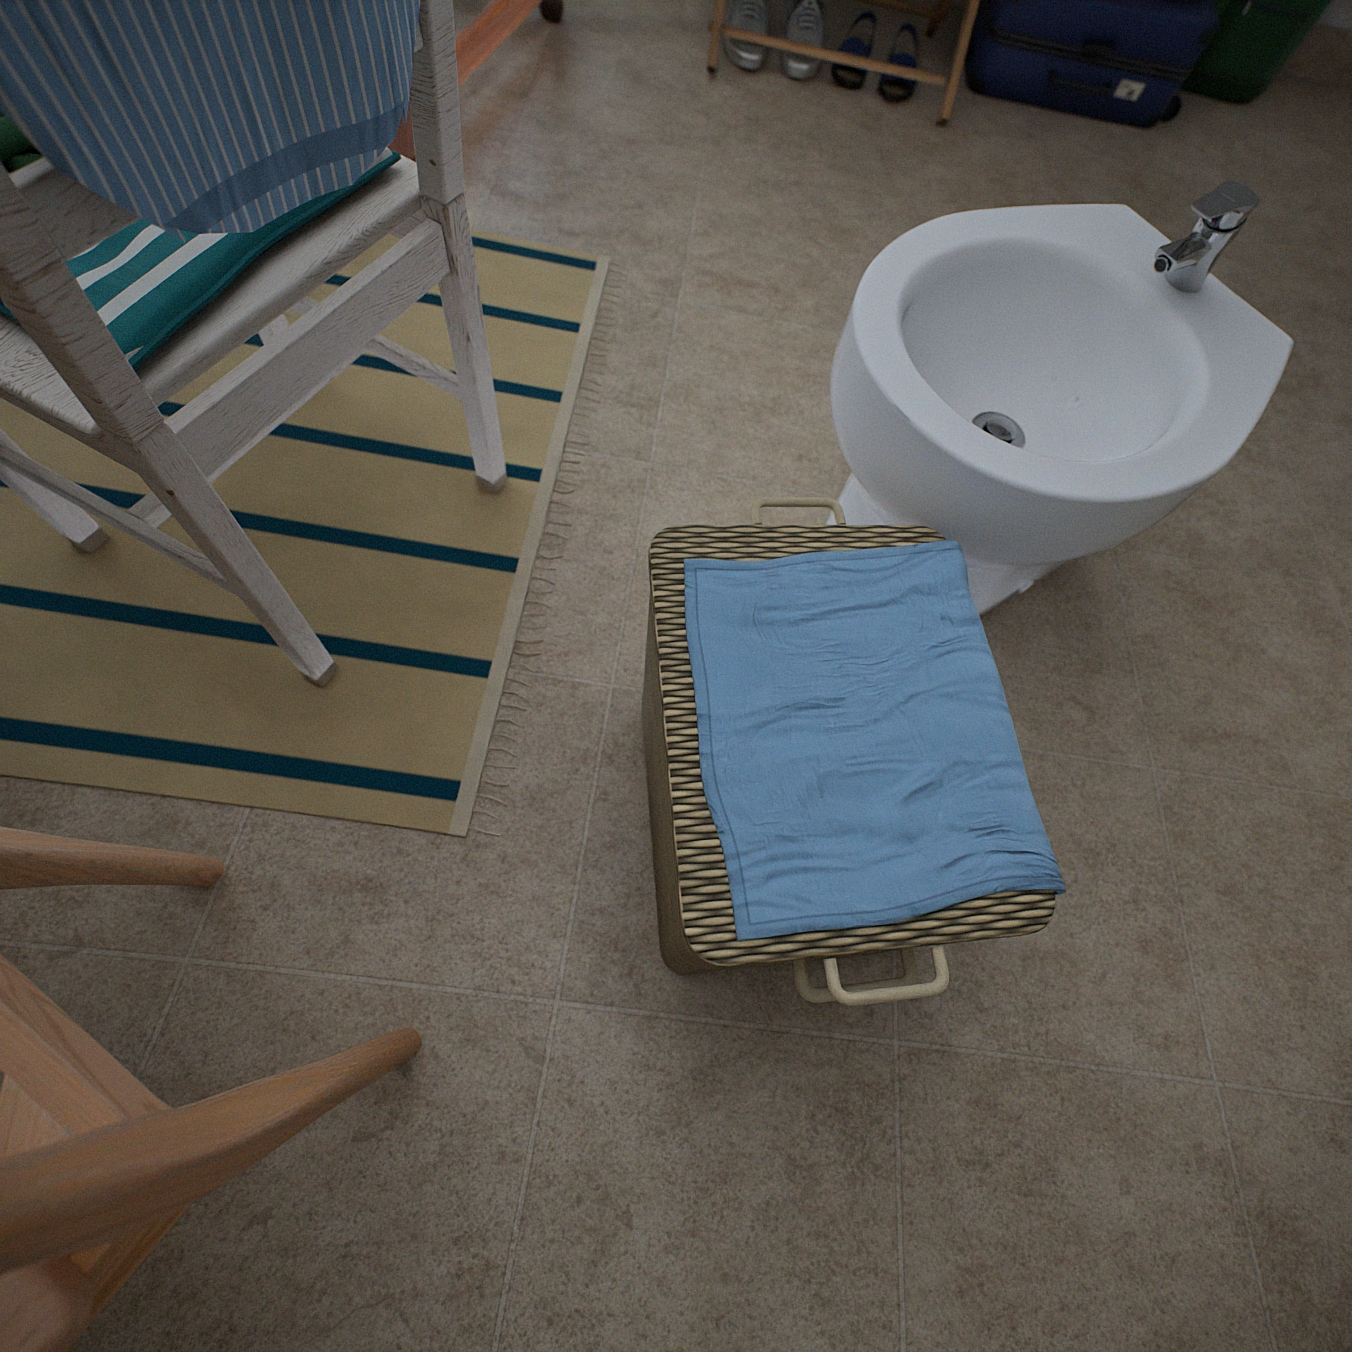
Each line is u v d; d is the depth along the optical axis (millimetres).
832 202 1609
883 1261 782
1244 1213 854
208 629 976
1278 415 1501
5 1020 433
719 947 549
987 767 637
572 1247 749
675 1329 734
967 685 677
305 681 964
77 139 406
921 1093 858
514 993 843
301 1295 707
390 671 987
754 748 621
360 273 711
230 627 981
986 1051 888
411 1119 777
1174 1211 844
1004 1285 789
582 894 901
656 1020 851
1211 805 1082
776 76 1800
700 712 626
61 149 401
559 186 1498
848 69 1828
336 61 507
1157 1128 879
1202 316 863
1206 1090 906
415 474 1132
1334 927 1025
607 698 1020
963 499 743
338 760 925
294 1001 808
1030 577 1151
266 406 669
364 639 1001
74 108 400
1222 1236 840
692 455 1235
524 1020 832
